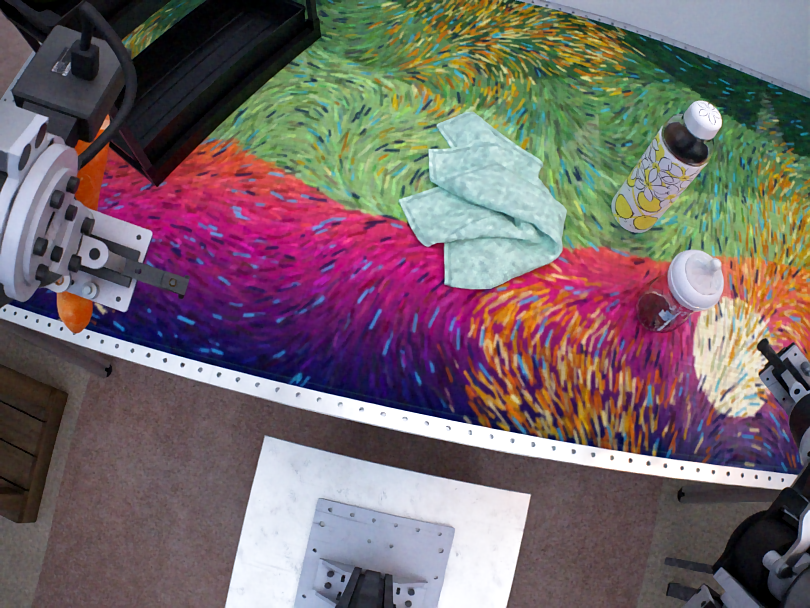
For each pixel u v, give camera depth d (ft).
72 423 4.260
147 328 2.099
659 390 2.067
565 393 2.058
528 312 2.162
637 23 2.748
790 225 2.359
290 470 2.754
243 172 2.345
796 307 2.207
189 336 2.094
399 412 2.027
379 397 2.039
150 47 2.362
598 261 2.245
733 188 2.410
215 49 2.546
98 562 3.865
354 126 2.436
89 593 3.763
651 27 2.739
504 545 2.650
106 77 0.629
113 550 3.914
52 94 0.585
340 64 2.568
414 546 2.613
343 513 2.659
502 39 2.662
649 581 3.949
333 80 2.530
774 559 0.921
